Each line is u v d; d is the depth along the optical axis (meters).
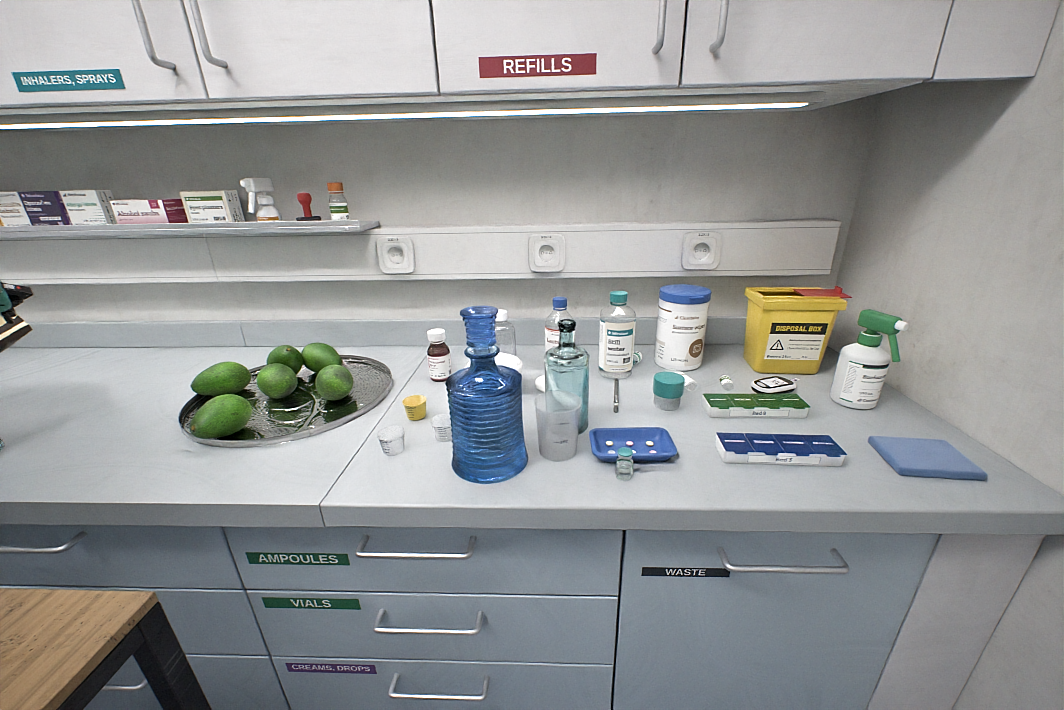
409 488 0.636
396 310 1.157
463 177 1.027
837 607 0.686
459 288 1.128
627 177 1.014
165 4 0.637
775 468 0.662
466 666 0.773
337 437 0.765
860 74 0.638
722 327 1.119
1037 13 0.604
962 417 0.749
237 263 1.072
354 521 0.617
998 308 0.687
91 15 0.645
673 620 0.711
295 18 0.638
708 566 0.664
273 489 0.640
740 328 1.118
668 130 0.975
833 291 0.943
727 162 0.995
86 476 0.678
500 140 0.995
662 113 0.944
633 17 0.622
